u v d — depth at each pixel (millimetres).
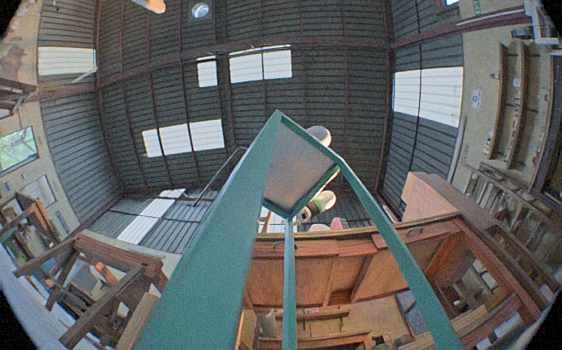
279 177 724
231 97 5556
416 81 3198
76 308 1192
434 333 112
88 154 4173
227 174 6599
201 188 6486
